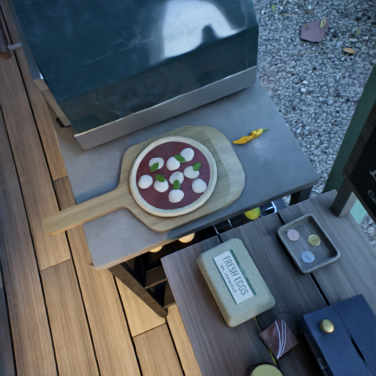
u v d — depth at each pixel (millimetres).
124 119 1088
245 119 1157
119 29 939
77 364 1703
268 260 941
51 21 930
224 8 962
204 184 1056
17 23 1009
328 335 767
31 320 1800
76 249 1911
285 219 977
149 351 1688
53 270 1882
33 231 1977
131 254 1030
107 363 1690
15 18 1017
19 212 2029
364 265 914
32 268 1899
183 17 952
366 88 786
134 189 1075
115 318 1758
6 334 1790
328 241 927
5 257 1938
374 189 725
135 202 1072
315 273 918
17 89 2364
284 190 1052
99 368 1709
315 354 818
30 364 1727
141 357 1683
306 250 935
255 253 951
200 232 1389
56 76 944
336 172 1048
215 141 1124
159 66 977
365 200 772
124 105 1043
